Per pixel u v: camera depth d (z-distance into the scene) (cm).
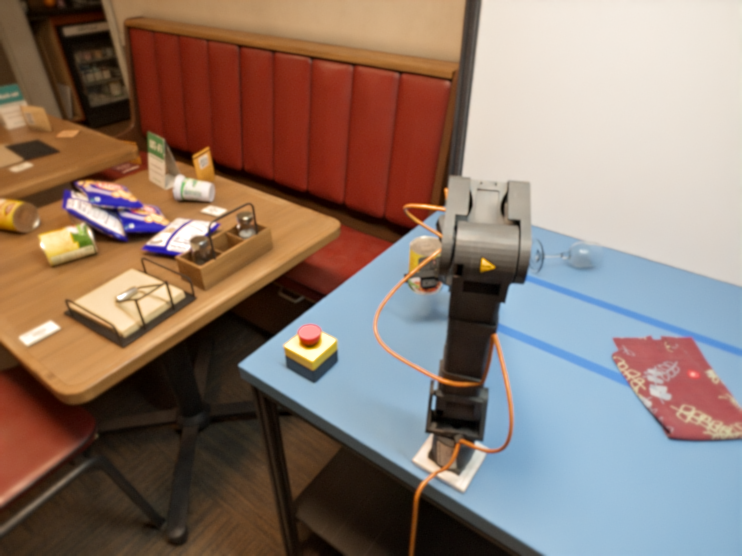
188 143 234.8
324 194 195.7
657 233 113.1
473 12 111.2
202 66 211.3
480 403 63.2
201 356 187.5
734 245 105.1
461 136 127.4
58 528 140.1
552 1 103.7
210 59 206.6
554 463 72.4
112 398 179.1
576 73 107.4
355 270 164.0
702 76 94.8
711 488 69.1
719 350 91.8
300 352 83.8
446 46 158.4
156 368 191.4
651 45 97.2
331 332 96.0
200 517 142.8
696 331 96.1
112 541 137.1
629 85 102.6
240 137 213.7
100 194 119.9
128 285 105.5
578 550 62.2
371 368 88.1
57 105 401.2
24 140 184.0
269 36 196.1
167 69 224.2
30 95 362.1
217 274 108.4
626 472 71.2
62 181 159.3
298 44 182.5
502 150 125.8
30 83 359.5
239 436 165.6
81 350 92.2
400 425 78.0
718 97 94.8
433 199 165.6
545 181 122.9
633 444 75.1
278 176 207.1
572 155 116.1
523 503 67.4
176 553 134.5
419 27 160.8
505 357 90.4
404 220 177.0
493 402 81.8
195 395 157.4
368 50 173.3
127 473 154.3
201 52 208.8
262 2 194.0
